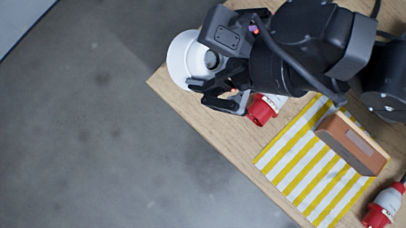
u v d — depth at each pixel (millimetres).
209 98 443
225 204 1566
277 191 733
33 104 1634
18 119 1623
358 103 761
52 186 1575
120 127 1617
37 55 1671
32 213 1555
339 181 734
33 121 1621
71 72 1657
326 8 287
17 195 1567
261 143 749
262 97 703
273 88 384
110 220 1553
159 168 1590
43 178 1580
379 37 786
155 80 769
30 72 1658
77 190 1573
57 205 1562
